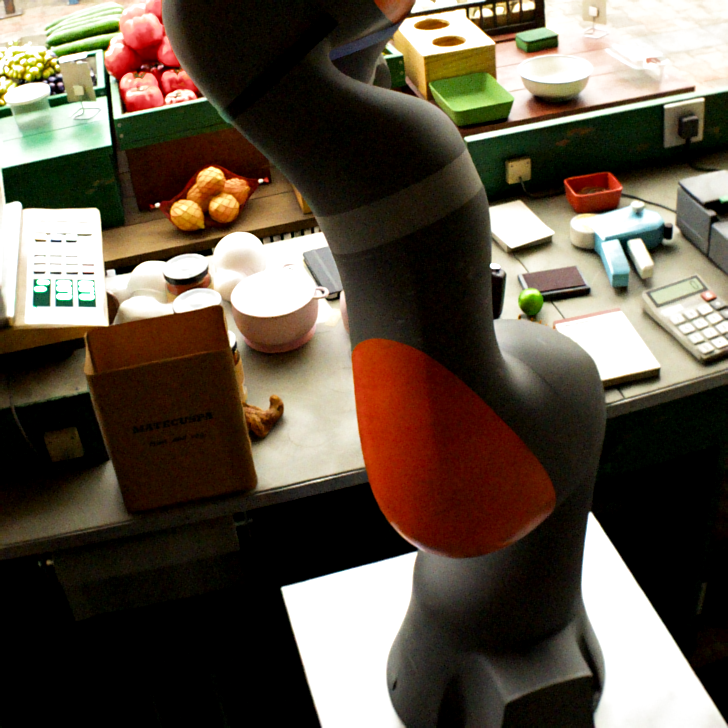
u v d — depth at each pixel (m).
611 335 1.394
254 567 1.472
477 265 0.783
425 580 0.939
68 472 1.322
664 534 1.658
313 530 1.523
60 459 1.297
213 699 1.432
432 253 0.771
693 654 1.739
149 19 2.357
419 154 0.768
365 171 0.764
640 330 1.416
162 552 1.319
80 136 2.185
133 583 1.471
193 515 1.244
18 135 2.244
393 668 1.029
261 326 1.463
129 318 1.486
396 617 1.131
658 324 1.421
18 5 6.846
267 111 0.766
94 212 1.591
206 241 2.122
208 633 1.385
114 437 1.179
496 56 2.460
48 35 2.928
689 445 1.368
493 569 0.900
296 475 1.264
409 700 0.989
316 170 0.777
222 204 2.121
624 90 2.193
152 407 1.169
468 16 2.551
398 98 0.791
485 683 0.898
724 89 1.793
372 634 1.114
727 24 4.835
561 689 0.861
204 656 1.380
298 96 0.760
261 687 1.437
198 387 1.165
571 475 0.806
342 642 1.110
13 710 1.371
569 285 1.517
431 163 0.769
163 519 1.238
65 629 1.405
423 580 0.942
